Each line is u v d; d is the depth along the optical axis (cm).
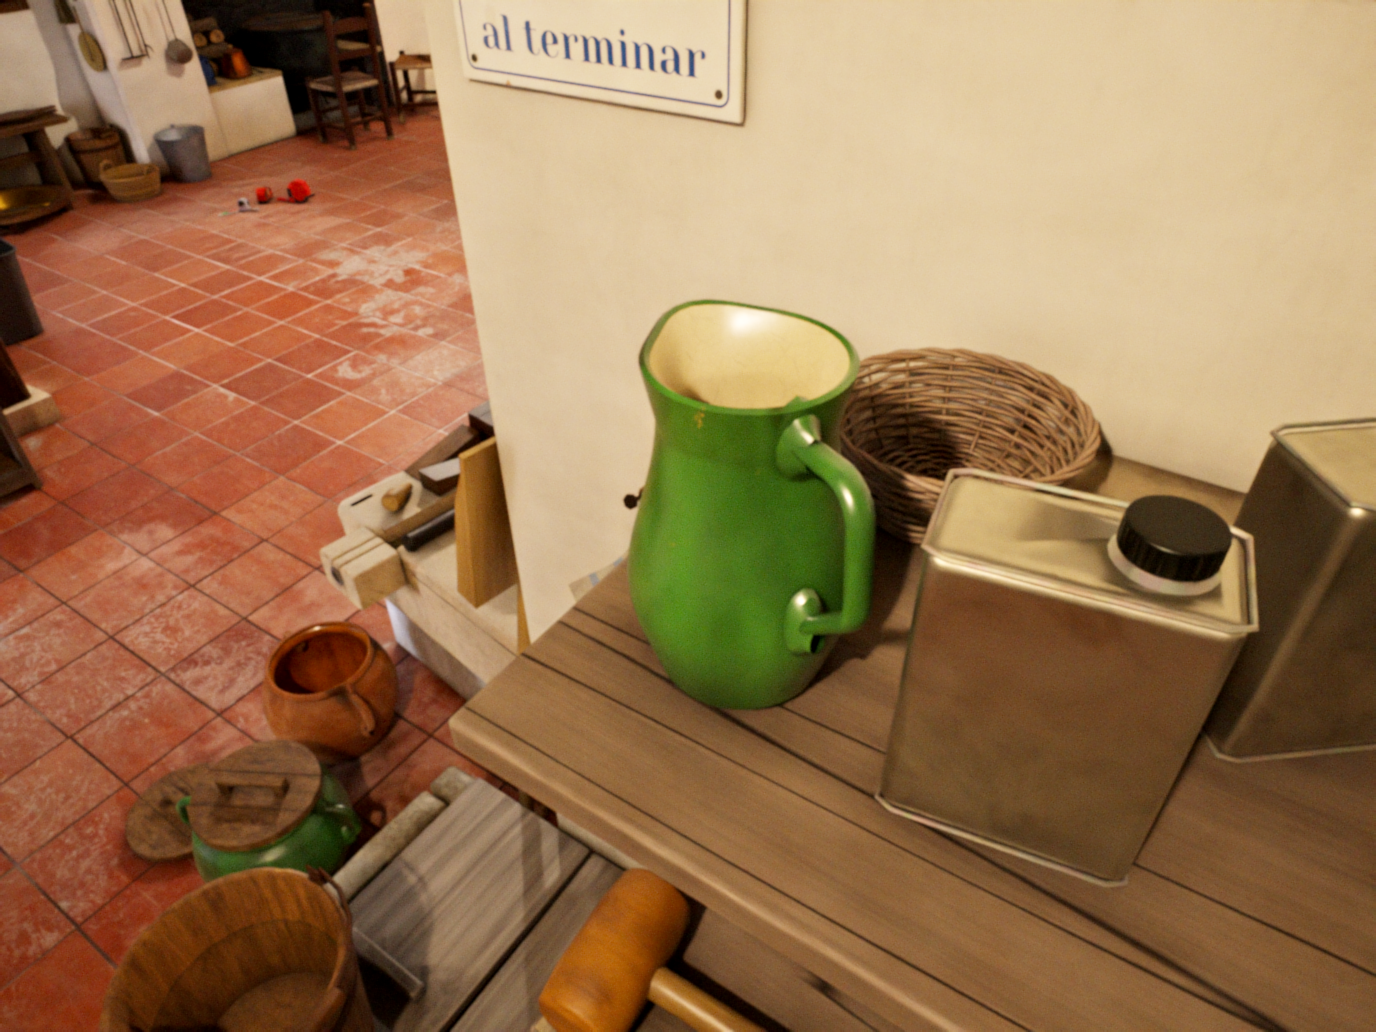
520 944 159.3
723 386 47.3
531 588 128.6
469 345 389.9
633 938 72.1
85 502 306.5
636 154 80.4
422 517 223.8
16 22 516.1
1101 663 35.1
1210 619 32.6
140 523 297.0
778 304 80.2
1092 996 38.3
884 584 58.4
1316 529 39.6
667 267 85.1
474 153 91.4
